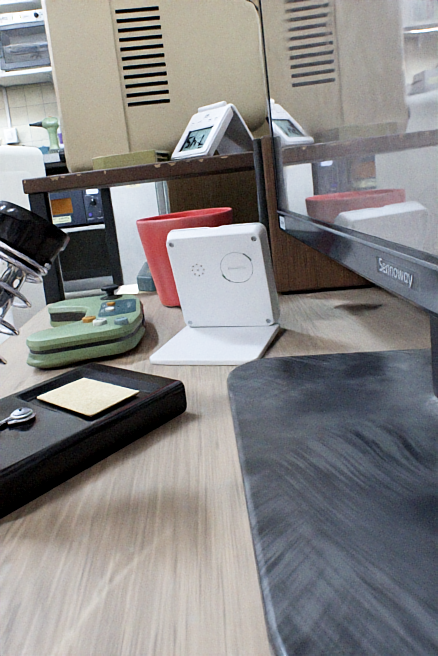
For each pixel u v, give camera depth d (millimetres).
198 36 912
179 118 916
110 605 176
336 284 569
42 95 3149
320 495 201
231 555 193
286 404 283
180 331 470
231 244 429
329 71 298
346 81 269
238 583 179
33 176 2267
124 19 887
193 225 550
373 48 227
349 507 192
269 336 426
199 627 163
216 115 800
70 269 3281
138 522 218
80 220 2725
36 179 706
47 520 227
